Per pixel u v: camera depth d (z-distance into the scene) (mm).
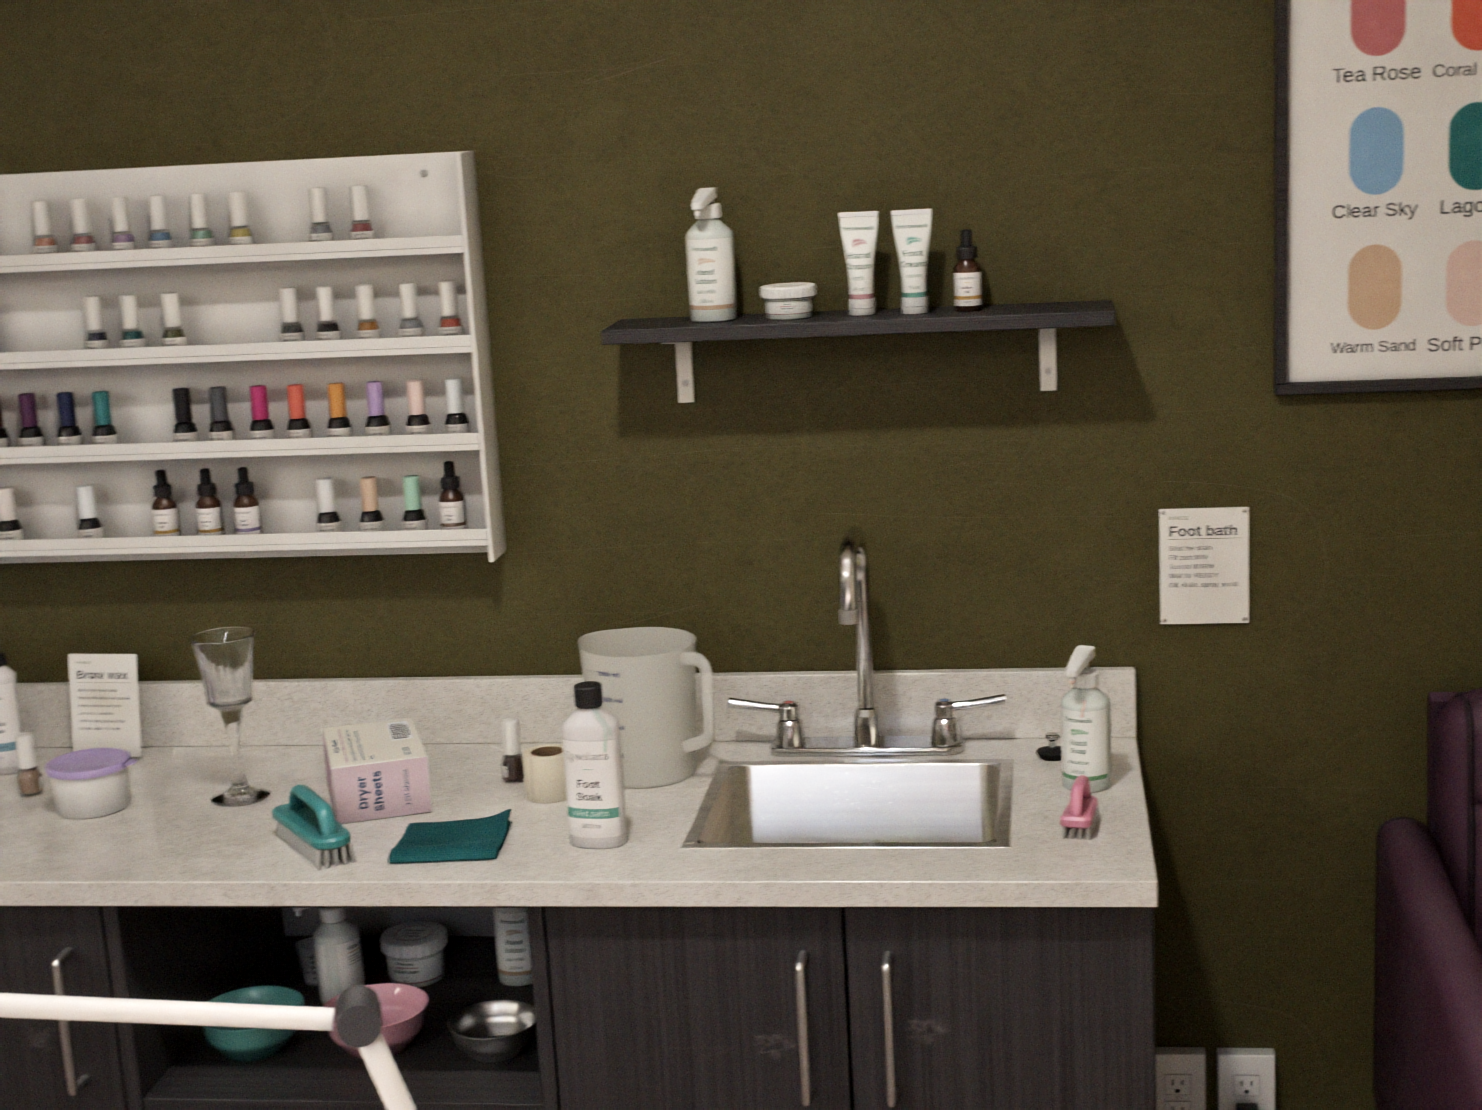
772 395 2688
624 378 2708
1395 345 2567
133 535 2838
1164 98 2542
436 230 2689
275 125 2694
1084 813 2355
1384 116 2509
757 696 2758
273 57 2675
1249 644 2679
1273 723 2698
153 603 2865
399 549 2793
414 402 2704
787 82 2597
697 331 2555
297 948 2890
